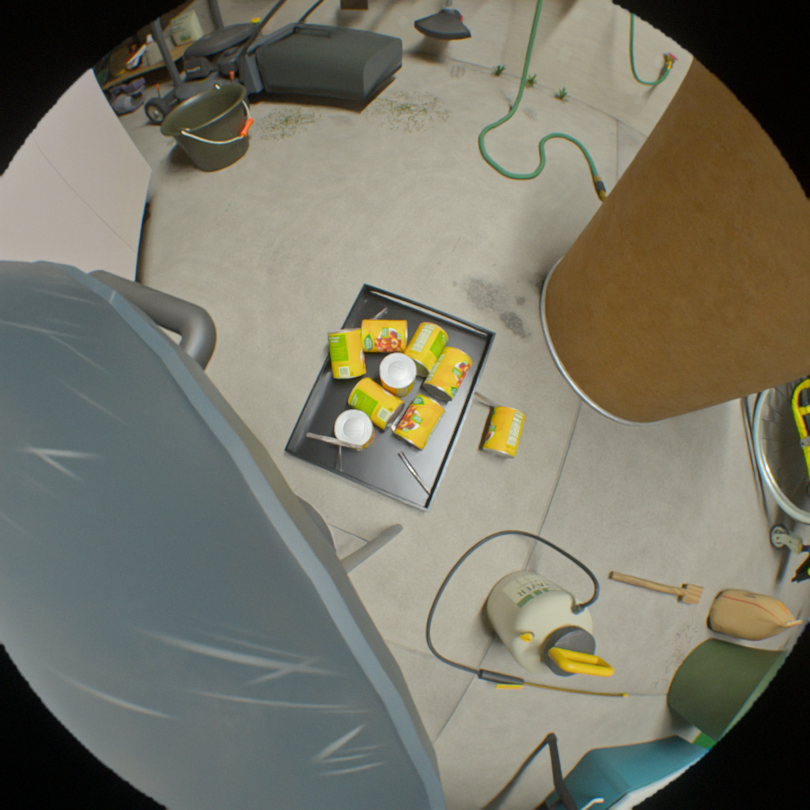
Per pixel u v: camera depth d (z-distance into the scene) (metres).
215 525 0.060
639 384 0.616
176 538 0.051
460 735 0.646
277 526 0.077
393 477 0.771
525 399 0.817
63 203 0.408
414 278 0.876
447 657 0.695
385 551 0.745
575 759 0.608
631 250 0.468
